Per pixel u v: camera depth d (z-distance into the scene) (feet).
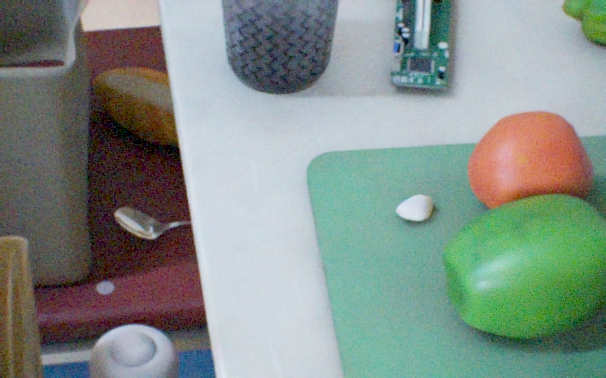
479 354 2.741
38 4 4.799
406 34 3.363
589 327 2.796
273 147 3.168
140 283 4.232
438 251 2.924
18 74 3.734
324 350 2.774
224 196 3.057
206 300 2.880
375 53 3.406
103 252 4.314
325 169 3.081
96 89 4.675
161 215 4.429
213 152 3.151
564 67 3.392
